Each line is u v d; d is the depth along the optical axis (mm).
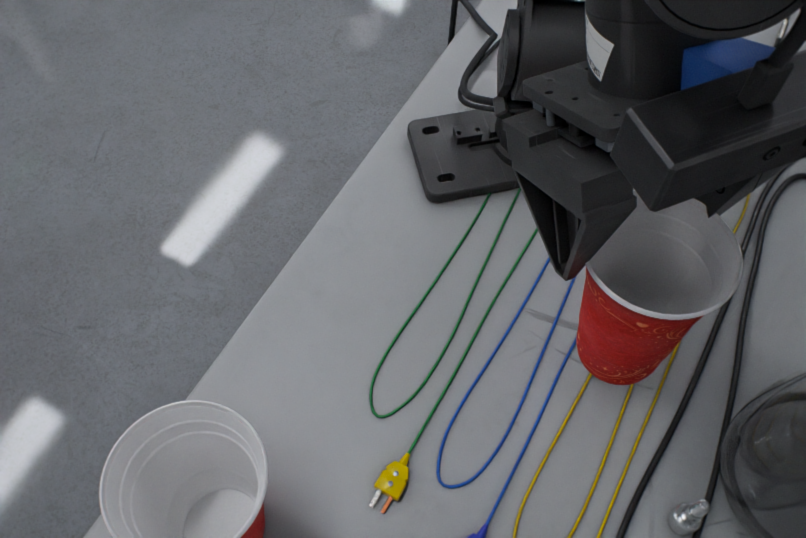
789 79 278
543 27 482
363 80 1724
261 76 1723
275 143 1631
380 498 482
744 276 567
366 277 560
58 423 1321
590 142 340
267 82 1715
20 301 1434
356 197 594
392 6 1842
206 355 1389
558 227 393
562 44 481
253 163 1603
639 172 275
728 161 267
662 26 307
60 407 1335
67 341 1397
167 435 409
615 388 522
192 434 416
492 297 554
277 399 513
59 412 1331
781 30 687
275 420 505
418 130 613
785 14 235
